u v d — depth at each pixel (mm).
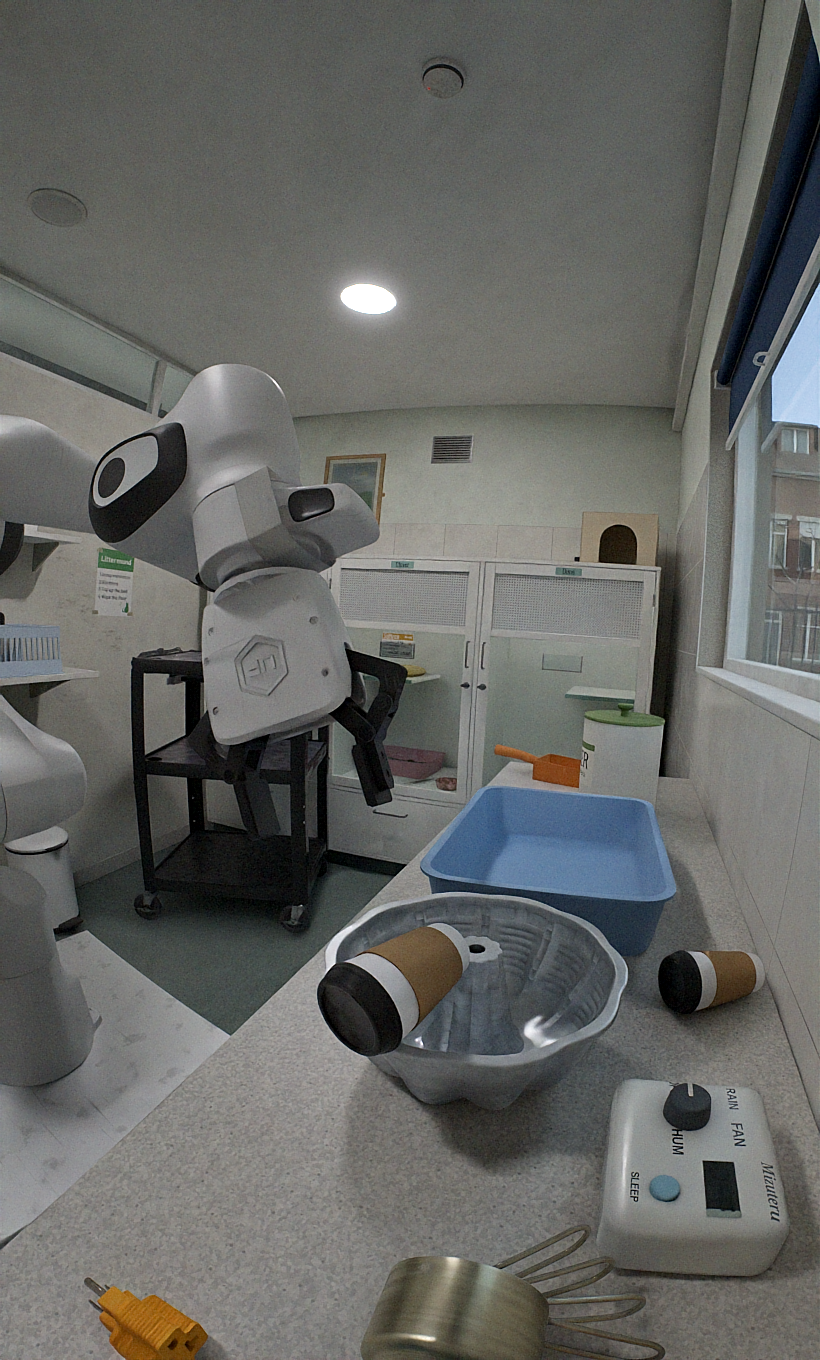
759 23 571
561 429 2863
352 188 1224
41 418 1587
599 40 743
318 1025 442
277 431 362
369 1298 199
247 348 2184
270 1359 150
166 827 2496
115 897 1916
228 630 334
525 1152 326
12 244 1150
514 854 899
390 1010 291
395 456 3028
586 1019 439
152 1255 189
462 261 1607
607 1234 227
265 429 353
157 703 2423
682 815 1168
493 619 2362
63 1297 142
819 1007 404
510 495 2932
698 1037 464
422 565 2392
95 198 1067
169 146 948
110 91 722
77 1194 209
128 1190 227
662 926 687
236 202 1221
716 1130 287
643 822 924
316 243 1471
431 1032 433
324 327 2045
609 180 1185
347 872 2545
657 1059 434
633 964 595
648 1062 430
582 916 601
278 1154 292
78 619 1923
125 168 984
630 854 927
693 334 1759
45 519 426
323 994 308
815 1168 297
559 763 1466
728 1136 281
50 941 461
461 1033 404
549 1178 303
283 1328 169
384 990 296
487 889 608
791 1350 165
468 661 2383
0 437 369
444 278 1711
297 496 338
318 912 2130
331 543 374
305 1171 283
